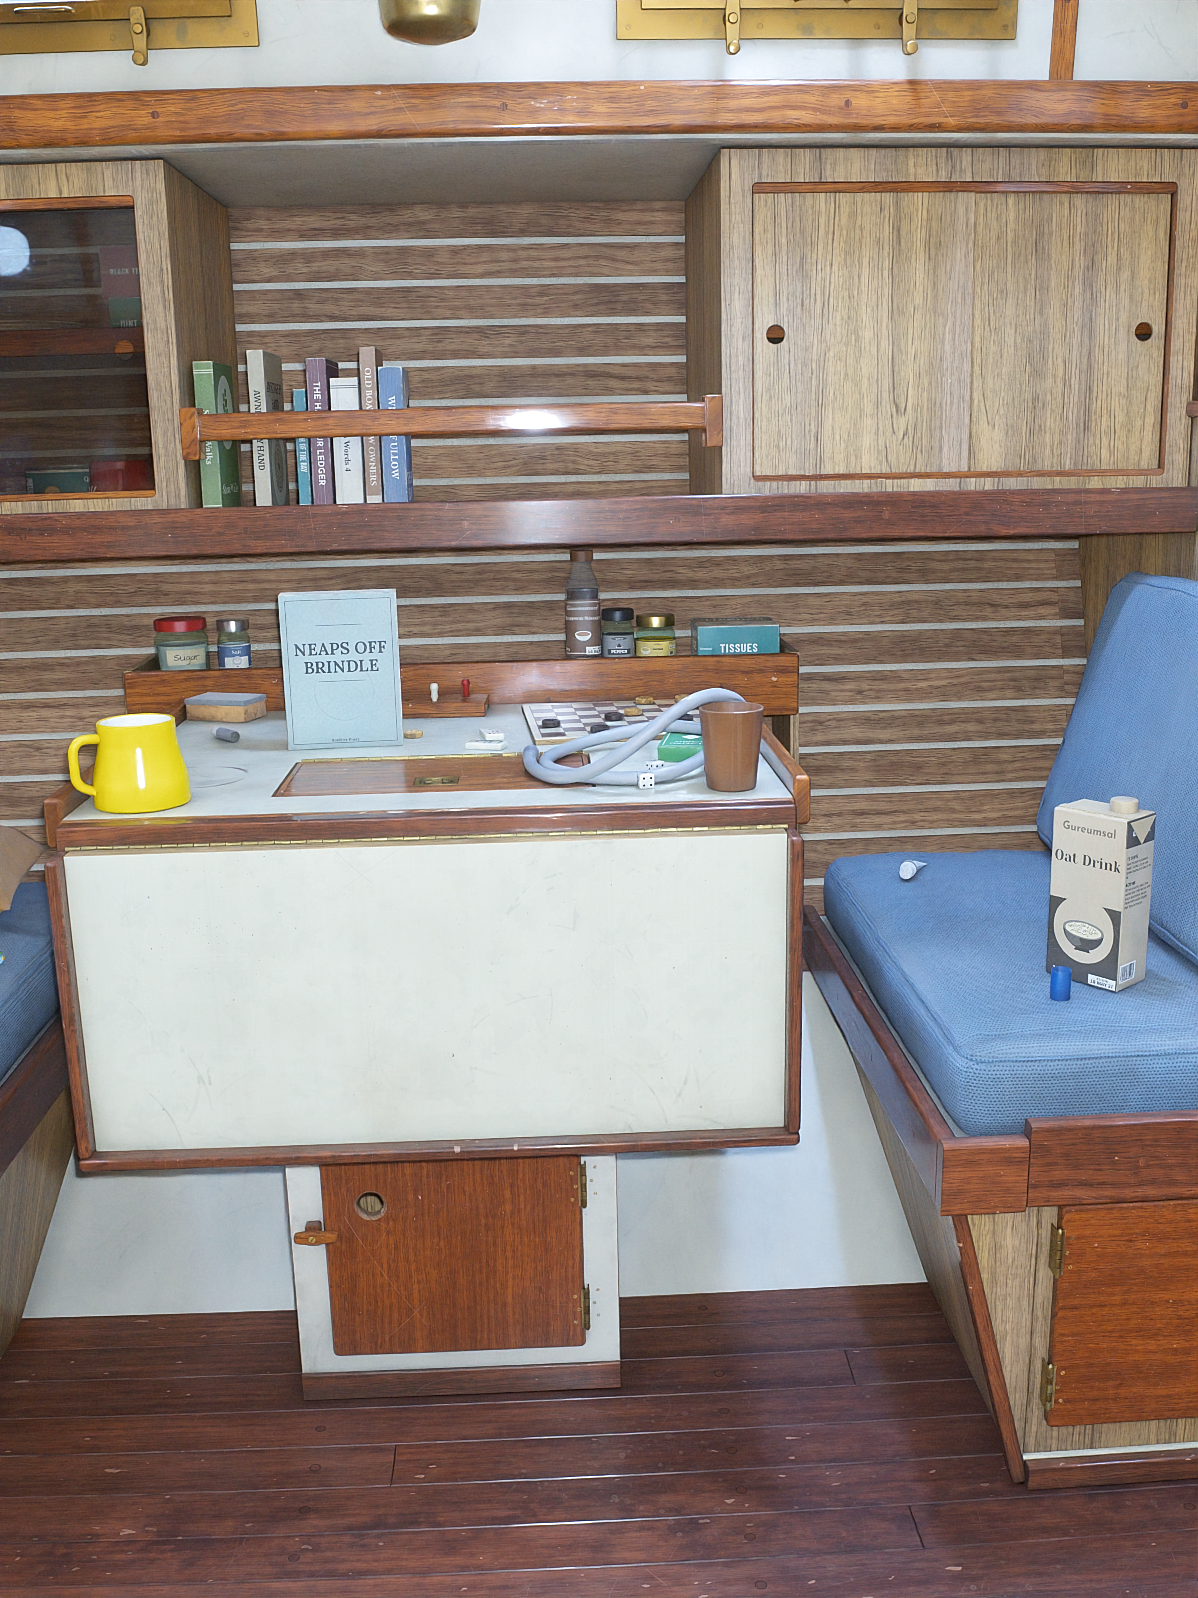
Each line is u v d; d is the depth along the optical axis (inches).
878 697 92.96
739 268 74.70
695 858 58.86
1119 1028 59.93
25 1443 65.65
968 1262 59.15
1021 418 77.63
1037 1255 59.64
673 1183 80.57
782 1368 70.32
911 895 77.22
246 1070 60.04
